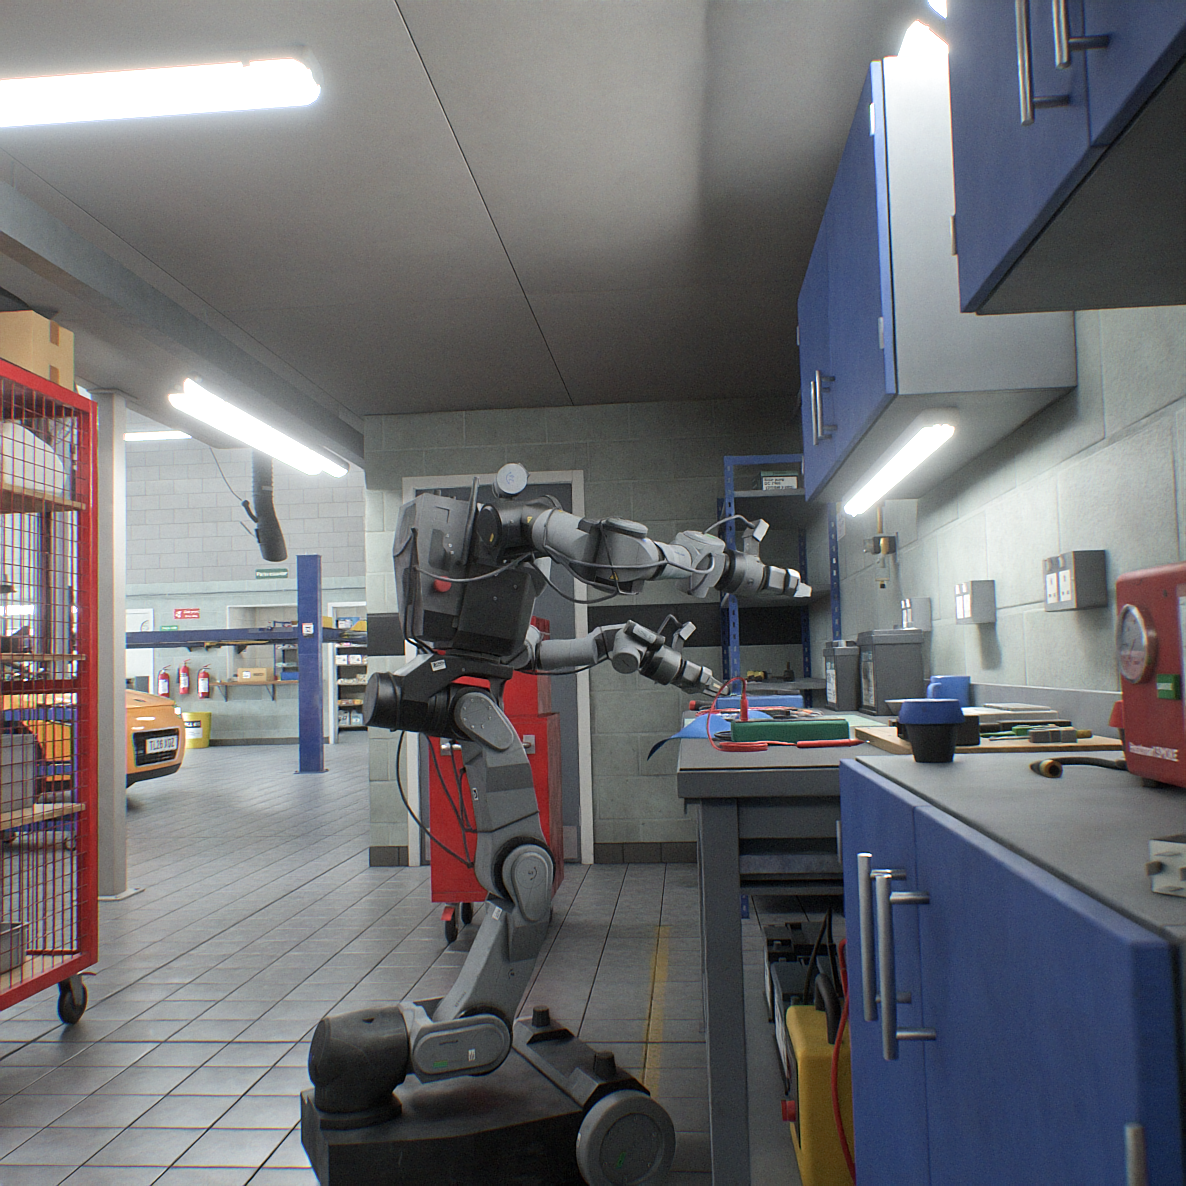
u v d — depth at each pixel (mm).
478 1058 2222
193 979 3810
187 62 2483
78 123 2810
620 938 4216
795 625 5811
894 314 1783
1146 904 520
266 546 9573
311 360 4991
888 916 856
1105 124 895
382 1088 2162
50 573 11097
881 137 1802
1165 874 538
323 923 4608
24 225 2966
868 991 944
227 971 3900
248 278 3939
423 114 2813
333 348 4816
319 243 3636
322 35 2452
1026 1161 623
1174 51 784
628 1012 3315
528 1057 2444
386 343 4765
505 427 6003
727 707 2906
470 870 4192
